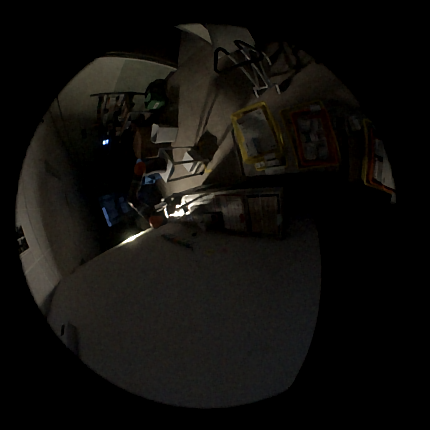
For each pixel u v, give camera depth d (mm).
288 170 663
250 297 447
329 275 1112
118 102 1632
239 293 486
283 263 565
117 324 349
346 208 792
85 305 415
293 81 568
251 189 781
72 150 2170
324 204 1011
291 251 624
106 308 437
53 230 875
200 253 888
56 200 1167
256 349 220
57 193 1244
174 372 169
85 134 1991
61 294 425
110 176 6584
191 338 313
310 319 230
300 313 277
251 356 200
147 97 1690
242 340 271
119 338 274
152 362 198
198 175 2276
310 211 1000
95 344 187
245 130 553
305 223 842
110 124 2243
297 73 455
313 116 345
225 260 746
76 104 790
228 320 368
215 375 157
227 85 1099
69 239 1406
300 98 661
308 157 479
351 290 761
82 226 2619
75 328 205
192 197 1242
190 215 1367
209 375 159
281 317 302
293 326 244
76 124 1340
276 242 760
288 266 531
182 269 751
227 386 109
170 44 843
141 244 1271
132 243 1355
